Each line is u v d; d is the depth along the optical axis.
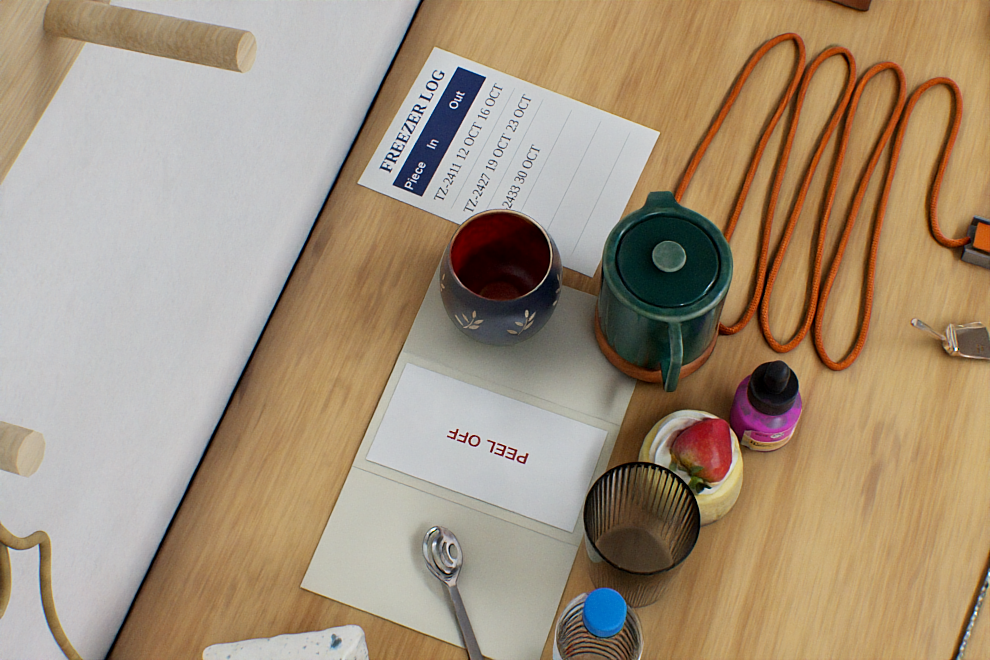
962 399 1.240
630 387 1.238
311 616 1.150
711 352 1.256
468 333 1.218
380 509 1.188
